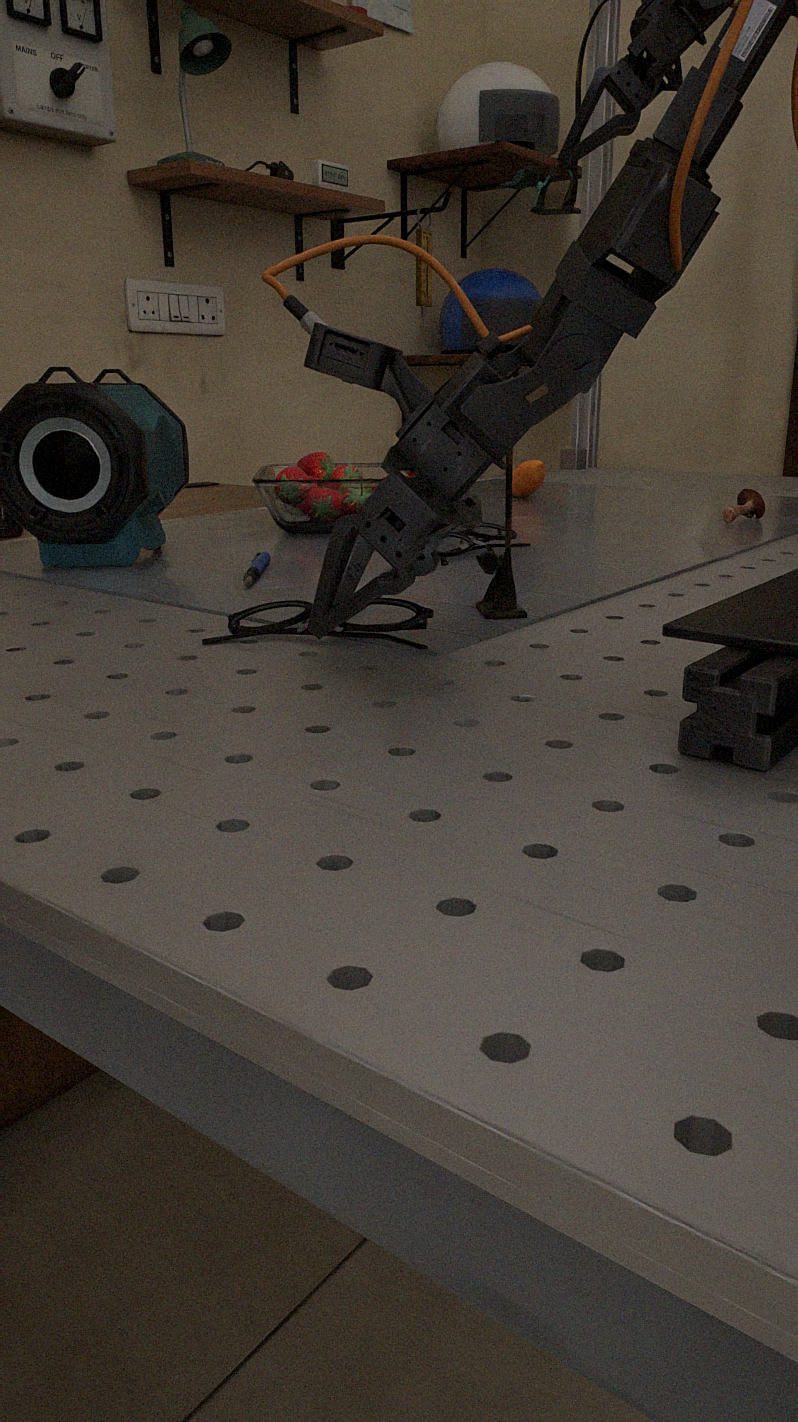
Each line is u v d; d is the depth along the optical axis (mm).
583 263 527
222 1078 305
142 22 1689
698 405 2318
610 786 414
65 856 355
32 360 1641
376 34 1906
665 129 503
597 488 1551
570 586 805
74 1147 1354
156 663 600
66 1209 1252
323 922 311
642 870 343
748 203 2152
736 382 2255
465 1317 1105
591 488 1551
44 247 1622
